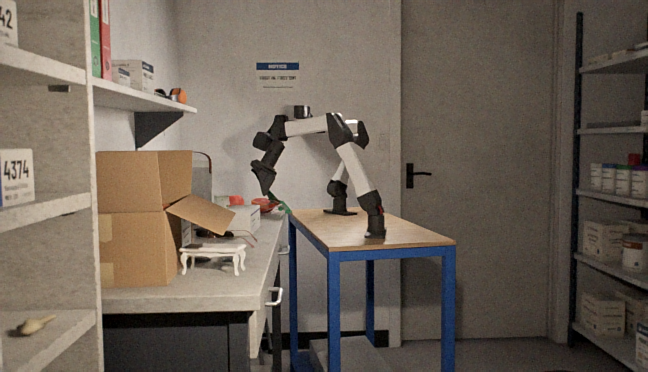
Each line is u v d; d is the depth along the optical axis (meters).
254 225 1.832
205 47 2.955
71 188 0.972
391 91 3.011
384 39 3.000
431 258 3.186
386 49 3.005
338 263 1.700
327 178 3.042
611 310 2.831
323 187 3.045
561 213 3.112
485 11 3.094
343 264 3.083
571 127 3.078
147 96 1.601
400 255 1.745
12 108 0.957
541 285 3.232
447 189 3.160
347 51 2.995
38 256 0.978
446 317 1.795
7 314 0.962
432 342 3.197
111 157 1.073
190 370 1.117
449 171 3.153
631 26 3.064
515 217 3.193
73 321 0.921
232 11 2.948
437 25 3.086
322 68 2.995
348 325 3.111
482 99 3.131
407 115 3.116
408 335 3.214
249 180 3.021
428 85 3.109
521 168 3.173
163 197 1.478
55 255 0.980
